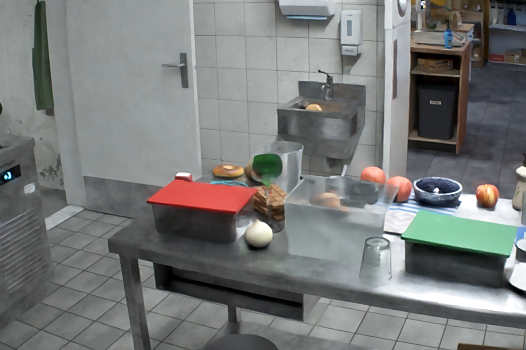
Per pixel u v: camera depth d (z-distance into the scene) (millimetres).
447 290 1376
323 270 1498
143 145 3822
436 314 1347
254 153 3798
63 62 3927
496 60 9244
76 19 3717
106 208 4129
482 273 1371
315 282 1457
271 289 1732
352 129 3203
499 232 1417
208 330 2813
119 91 3761
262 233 1603
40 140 4561
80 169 4170
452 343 2617
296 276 1479
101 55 3728
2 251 2643
